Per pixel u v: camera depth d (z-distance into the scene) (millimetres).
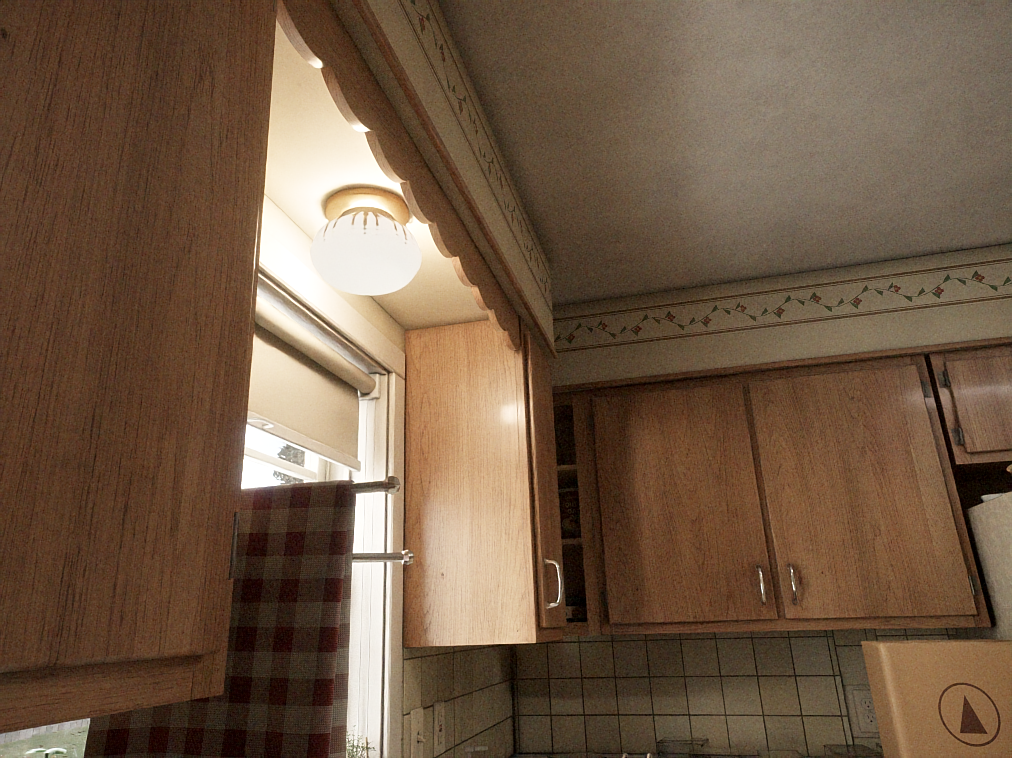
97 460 432
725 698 2325
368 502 1653
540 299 1993
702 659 2373
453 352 1838
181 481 501
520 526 1661
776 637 2345
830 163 1792
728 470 2227
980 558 2024
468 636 1616
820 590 2069
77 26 459
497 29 1350
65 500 408
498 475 1711
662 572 2186
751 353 2309
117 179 475
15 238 396
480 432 1755
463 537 1687
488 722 2189
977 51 1460
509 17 1325
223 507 542
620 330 2440
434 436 1781
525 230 1881
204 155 570
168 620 475
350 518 606
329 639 560
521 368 1778
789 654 2317
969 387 2134
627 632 2175
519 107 1553
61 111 438
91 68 466
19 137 407
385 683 1528
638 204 1931
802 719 2262
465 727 1980
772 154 1746
